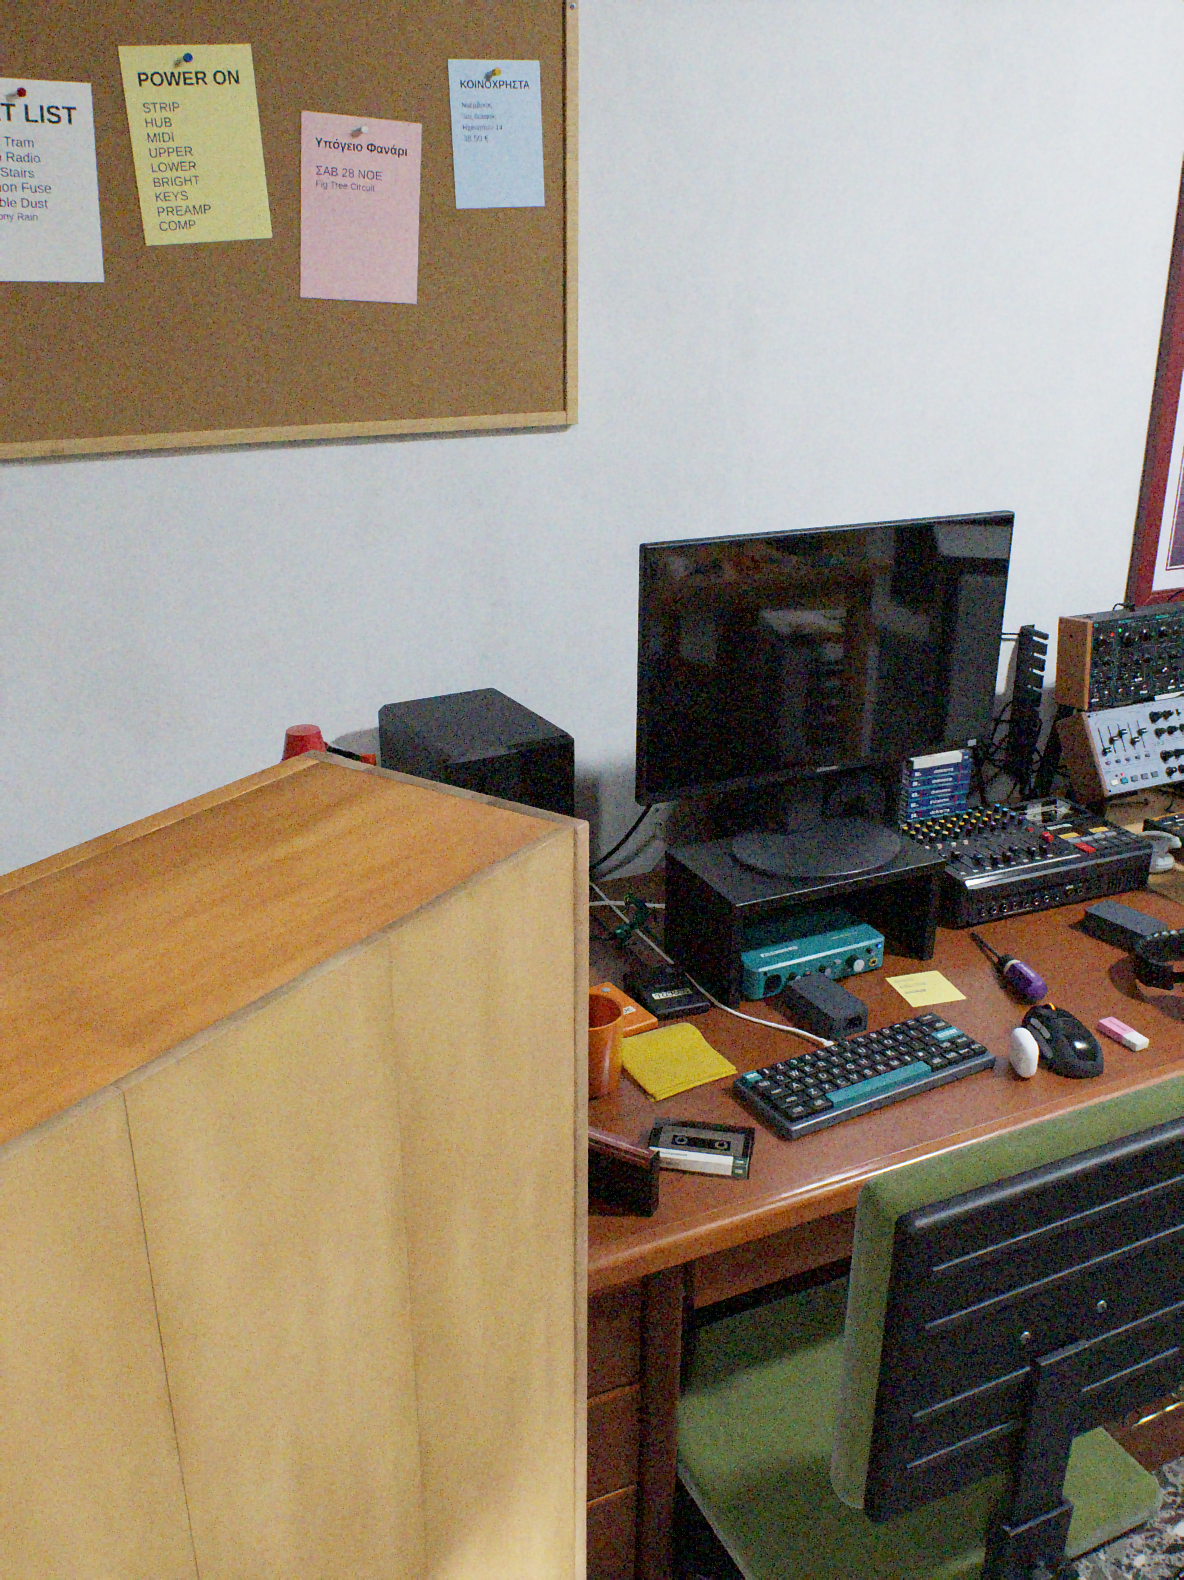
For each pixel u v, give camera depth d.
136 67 1.521
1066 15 2.010
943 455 2.179
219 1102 0.543
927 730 1.846
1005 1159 1.179
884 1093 1.552
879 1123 1.526
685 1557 1.761
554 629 1.991
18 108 1.486
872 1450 1.210
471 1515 0.787
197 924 0.622
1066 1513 1.324
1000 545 1.794
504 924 0.689
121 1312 0.521
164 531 1.715
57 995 0.563
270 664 1.830
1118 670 2.185
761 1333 1.683
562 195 1.774
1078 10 2.016
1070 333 2.206
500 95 1.698
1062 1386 1.258
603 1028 1.532
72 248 1.555
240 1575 0.616
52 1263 0.488
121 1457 0.536
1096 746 2.172
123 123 1.535
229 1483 0.596
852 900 2.005
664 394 1.941
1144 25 2.073
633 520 1.986
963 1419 1.227
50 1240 0.485
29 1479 0.498
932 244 2.043
